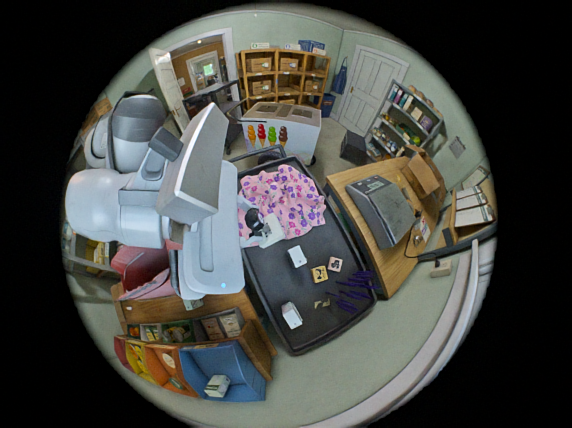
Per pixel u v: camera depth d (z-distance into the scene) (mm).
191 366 200
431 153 796
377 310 415
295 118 998
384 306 404
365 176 637
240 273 148
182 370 153
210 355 260
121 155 62
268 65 946
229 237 155
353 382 127
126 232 66
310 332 390
